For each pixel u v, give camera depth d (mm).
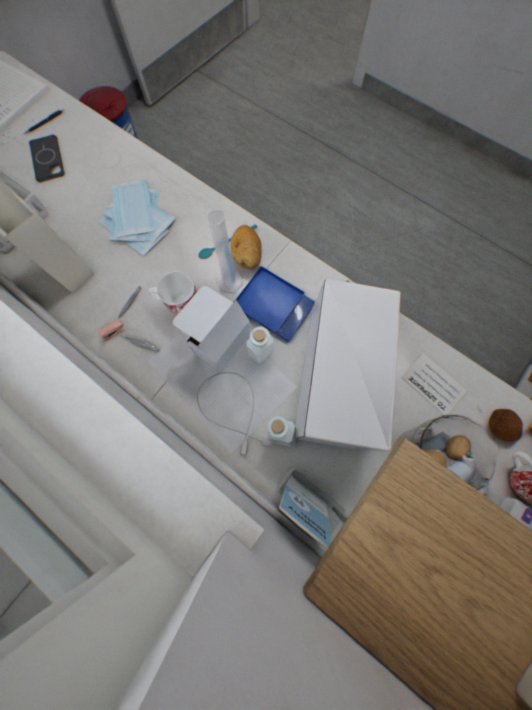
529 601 339
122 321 835
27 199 848
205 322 665
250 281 850
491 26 1671
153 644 222
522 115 1870
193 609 180
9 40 1592
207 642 164
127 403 605
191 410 772
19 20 1578
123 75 2126
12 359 409
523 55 1679
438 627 333
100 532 308
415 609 337
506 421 730
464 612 336
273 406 773
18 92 1039
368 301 672
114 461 374
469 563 349
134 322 834
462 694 317
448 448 642
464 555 351
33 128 1007
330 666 240
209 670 147
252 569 304
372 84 2244
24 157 984
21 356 410
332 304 667
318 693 196
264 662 184
